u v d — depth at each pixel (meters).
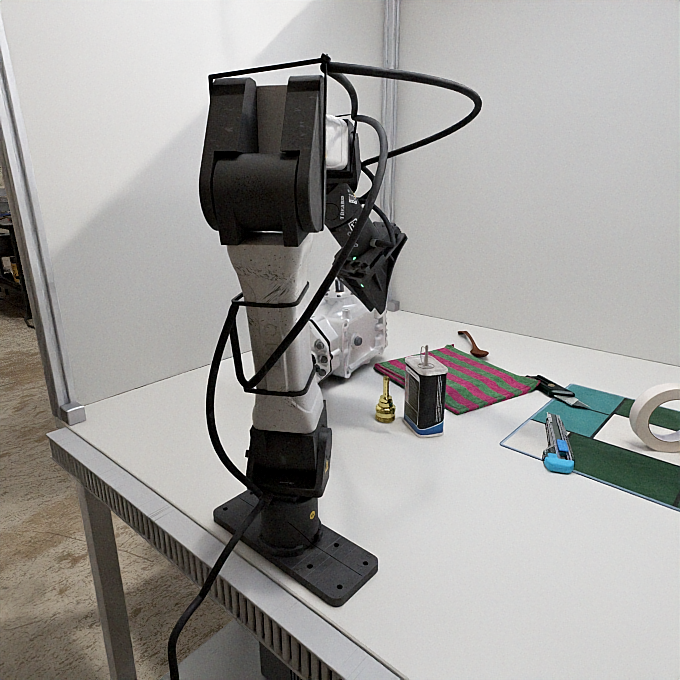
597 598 0.489
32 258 0.758
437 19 1.214
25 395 3.114
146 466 0.707
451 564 0.529
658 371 1.029
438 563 0.531
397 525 0.587
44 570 1.757
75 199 0.814
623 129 1.021
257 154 0.404
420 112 1.297
